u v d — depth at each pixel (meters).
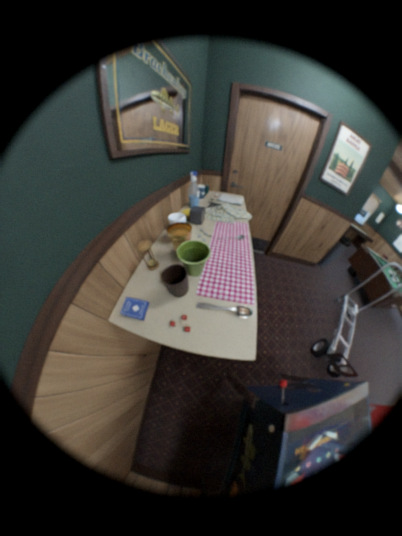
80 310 0.211
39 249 0.099
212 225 0.698
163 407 0.599
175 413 0.574
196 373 0.850
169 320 0.345
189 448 0.328
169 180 0.554
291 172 0.901
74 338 0.178
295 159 0.775
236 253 0.552
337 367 0.551
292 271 1.706
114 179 0.240
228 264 0.505
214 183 1.176
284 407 0.200
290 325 1.157
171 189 0.597
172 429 0.457
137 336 0.520
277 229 1.507
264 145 0.770
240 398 0.692
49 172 0.070
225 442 0.381
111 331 0.334
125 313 0.323
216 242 0.594
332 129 0.331
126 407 0.322
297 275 1.658
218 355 0.288
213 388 0.762
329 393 0.190
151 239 0.551
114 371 0.315
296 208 1.143
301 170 0.840
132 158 0.264
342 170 0.577
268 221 1.475
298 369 0.816
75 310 0.195
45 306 0.110
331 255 1.540
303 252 1.633
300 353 0.930
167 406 0.612
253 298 0.409
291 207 1.166
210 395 0.717
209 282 0.443
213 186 1.209
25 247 0.069
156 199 0.487
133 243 0.422
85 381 0.168
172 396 0.684
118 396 0.295
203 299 0.400
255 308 0.386
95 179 0.182
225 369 0.884
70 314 0.178
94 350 0.241
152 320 0.338
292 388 0.358
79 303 0.209
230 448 0.330
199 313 0.367
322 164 0.652
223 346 0.305
